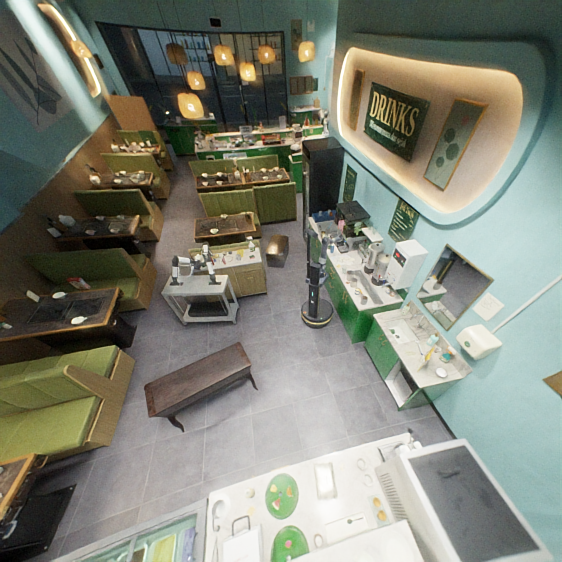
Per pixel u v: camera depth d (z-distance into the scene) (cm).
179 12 861.1
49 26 401.9
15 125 281.5
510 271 186.5
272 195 584.5
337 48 385.5
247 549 154.1
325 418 303.4
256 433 294.3
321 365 353.4
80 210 540.6
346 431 293.2
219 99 1002.6
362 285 338.7
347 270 345.3
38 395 268.5
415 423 298.6
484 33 187.8
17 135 279.2
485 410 234.6
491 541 117.7
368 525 173.1
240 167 710.3
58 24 702.3
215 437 293.3
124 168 702.2
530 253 173.3
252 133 795.7
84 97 425.2
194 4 857.4
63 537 248.9
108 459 285.5
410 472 133.4
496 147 183.9
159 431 301.0
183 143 942.9
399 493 152.4
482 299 210.0
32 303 344.6
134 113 802.9
